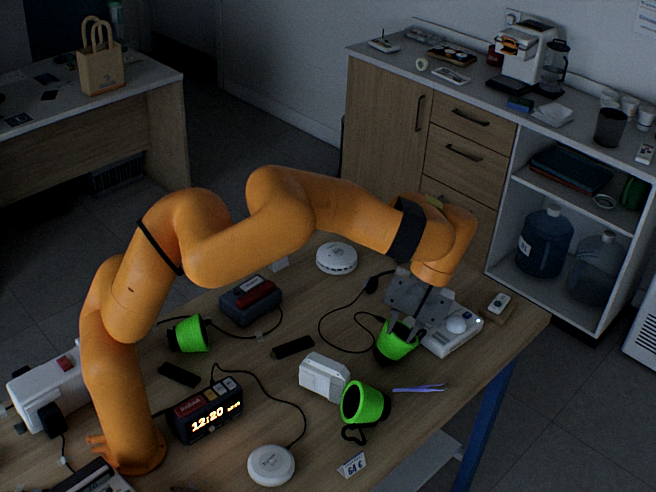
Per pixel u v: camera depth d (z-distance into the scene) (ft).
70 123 9.802
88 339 3.317
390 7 10.540
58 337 8.378
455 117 8.576
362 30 11.215
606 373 8.261
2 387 7.590
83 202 11.036
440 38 9.683
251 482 3.785
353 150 10.340
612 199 7.912
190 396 4.147
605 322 8.283
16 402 3.764
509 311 5.062
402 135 9.427
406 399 4.371
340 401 4.266
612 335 8.865
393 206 3.478
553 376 8.209
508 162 8.253
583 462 7.094
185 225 2.936
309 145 13.011
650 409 7.742
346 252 5.483
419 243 3.184
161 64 9.907
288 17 12.459
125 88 9.117
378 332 4.894
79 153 10.186
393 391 4.412
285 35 12.748
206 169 12.088
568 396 7.930
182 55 16.085
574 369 8.316
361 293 5.251
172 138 10.549
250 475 3.787
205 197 3.058
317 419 4.204
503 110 7.856
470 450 6.220
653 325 7.973
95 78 8.753
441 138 8.910
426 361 4.667
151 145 11.208
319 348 4.733
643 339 8.174
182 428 3.838
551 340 8.759
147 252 2.982
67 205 10.680
